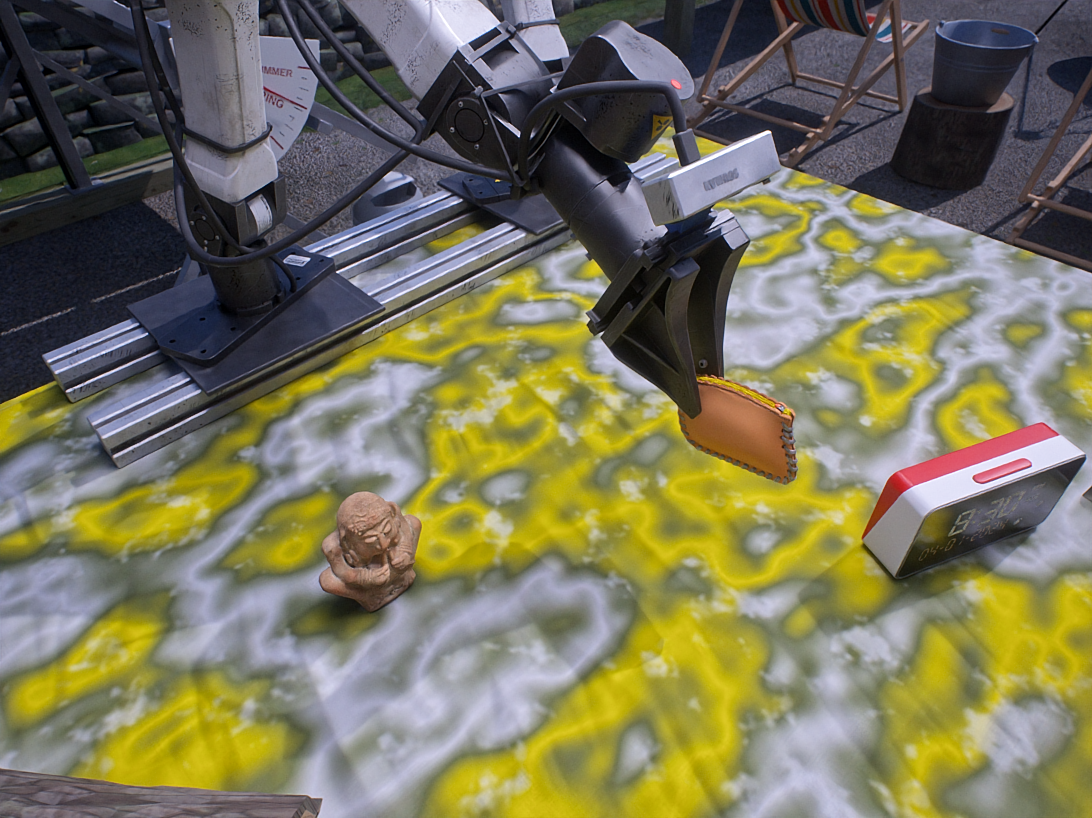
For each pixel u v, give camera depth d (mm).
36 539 617
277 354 721
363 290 812
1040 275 879
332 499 643
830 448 676
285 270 753
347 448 689
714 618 549
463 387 750
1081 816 445
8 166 3163
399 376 765
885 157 3156
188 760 481
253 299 745
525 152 473
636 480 652
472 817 452
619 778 467
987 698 500
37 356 2249
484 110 470
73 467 678
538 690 511
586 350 791
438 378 761
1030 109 3511
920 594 561
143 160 3297
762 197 1039
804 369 760
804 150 3065
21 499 651
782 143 3284
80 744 490
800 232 965
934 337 795
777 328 812
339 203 511
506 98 476
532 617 553
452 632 545
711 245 473
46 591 579
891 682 510
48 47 3110
